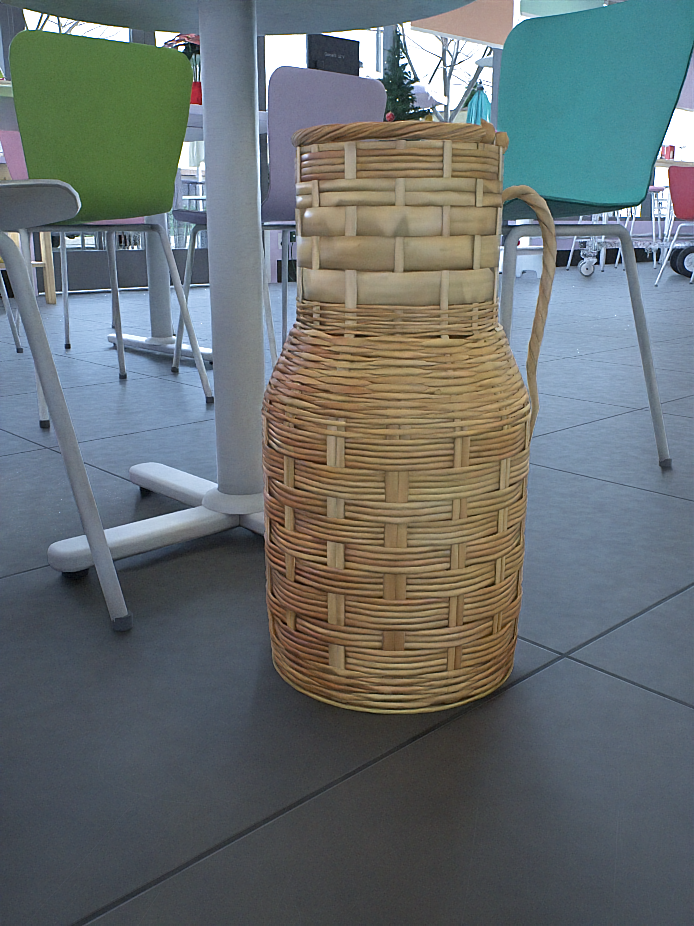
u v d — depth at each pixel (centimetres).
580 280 690.4
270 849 63.5
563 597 106.1
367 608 78.1
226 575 112.8
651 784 70.8
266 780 71.3
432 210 72.9
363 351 75.0
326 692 82.5
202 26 111.4
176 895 59.1
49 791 70.0
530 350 84.9
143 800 68.9
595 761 73.8
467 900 58.7
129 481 154.0
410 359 74.7
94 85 187.8
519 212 138.0
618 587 109.0
